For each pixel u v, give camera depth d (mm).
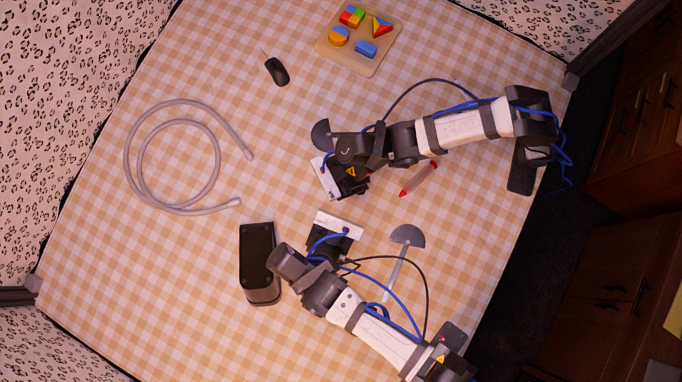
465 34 1224
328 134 1170
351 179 996
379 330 729
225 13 1230
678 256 1252
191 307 1120
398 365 695
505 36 1225
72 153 1097
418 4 1236
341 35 1176
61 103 973
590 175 1969
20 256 1044
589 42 1083
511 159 1175
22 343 894
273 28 1223
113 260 1134
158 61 1210
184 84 1200
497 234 1148
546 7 1054
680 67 1455
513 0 1107
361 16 1190
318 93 1196
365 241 1144
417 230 1147
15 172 916
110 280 1127
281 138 1179
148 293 1123
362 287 1129
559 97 1201
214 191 1160
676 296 1228
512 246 1144
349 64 1192
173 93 1196
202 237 1144
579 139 2128
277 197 1158
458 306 1123
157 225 1147
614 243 1741
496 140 1182
